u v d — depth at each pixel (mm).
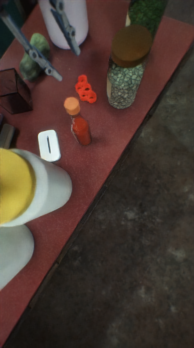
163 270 1140
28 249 334
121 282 1155
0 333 346
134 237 1196
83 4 376
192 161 1243
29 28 471
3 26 1251
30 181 181
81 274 1192
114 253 1192
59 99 424
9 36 1319
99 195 412
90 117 406
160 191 1231
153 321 1100
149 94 399
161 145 1290
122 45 259
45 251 362
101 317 1135
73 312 1158
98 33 444
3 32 1269
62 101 422
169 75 402
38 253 363
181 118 1309
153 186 1243
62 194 292
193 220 1173
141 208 1225
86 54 438
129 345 1095
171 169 1250
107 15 449
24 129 420
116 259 1184
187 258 1137
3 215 176
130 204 1239
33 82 441
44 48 413
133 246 1186
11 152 188
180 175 1235
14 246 294
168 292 1117
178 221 1182
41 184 205
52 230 369
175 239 1164
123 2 450
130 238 1198
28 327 1176
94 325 1132
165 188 1231
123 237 1204
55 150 387
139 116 392
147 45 254
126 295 1139
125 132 389
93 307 1149
